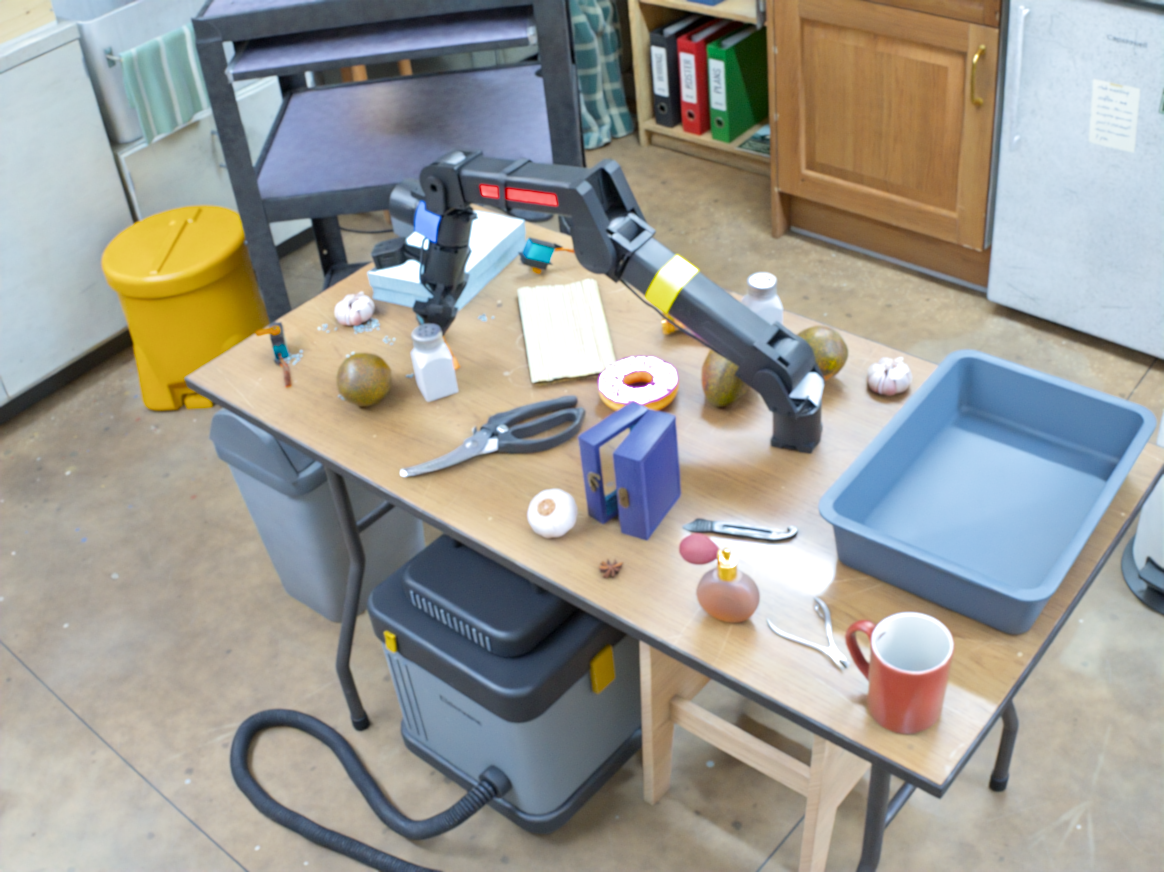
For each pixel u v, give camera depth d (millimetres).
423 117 2690
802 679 1297
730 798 2054
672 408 1681
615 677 1961
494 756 1925
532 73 2822
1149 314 2760
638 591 1423
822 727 1246
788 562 1434
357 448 1680
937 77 2852
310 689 2333
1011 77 2690
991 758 2053
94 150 2985
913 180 3052
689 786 2082
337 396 1779
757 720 2177
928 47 2833
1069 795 1973
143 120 3009
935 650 1231
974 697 1251
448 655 1847
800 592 1395
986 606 1302
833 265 3322
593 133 3985
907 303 3148
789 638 1340
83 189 3000
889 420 1616
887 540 1331
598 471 1468
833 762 1739
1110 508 1444
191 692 2350
